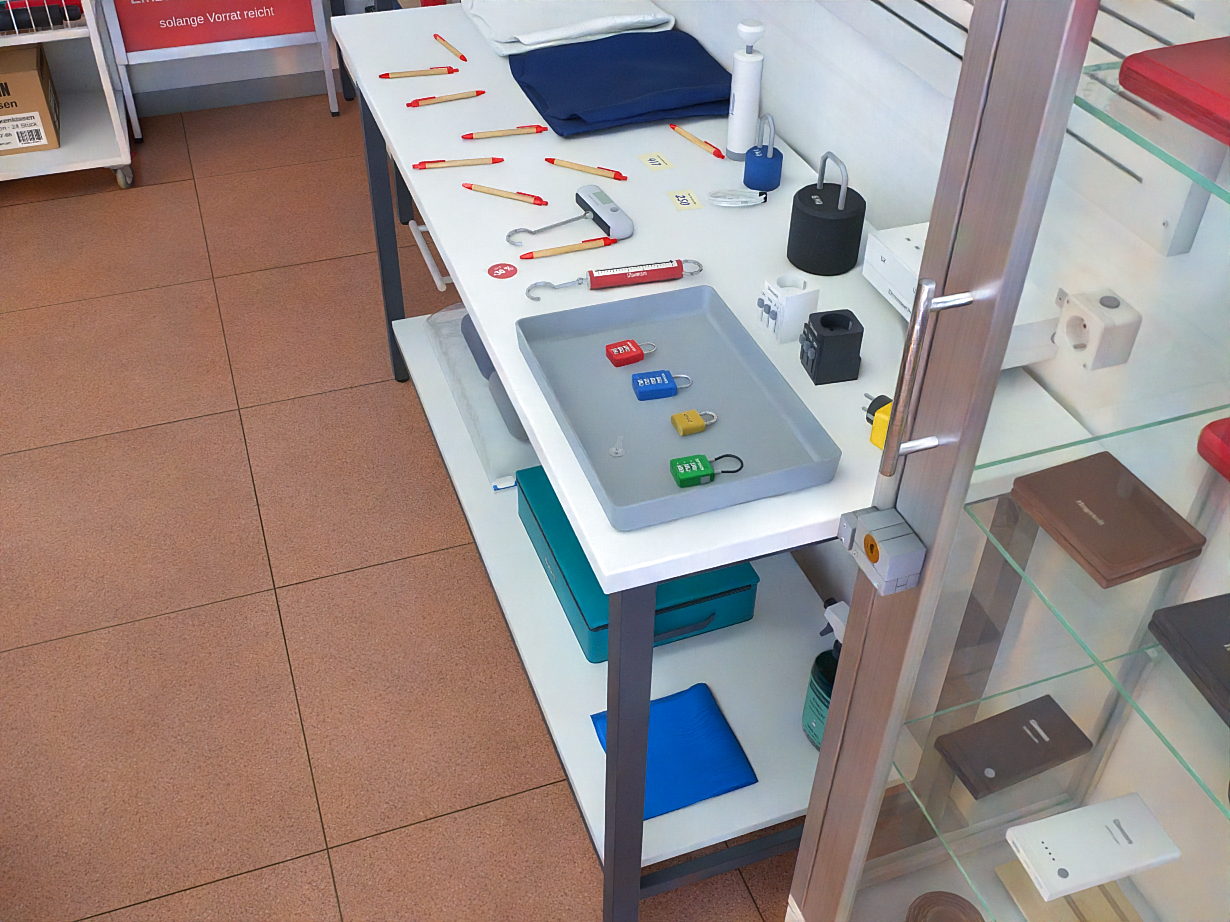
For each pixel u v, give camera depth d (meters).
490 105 2.017
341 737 2.053
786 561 2.145
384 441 2.666
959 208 0.816
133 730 2.054
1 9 3.187
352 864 1.868
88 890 1.824
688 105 1.971
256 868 1.859
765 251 1.662
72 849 1.877
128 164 3.459
